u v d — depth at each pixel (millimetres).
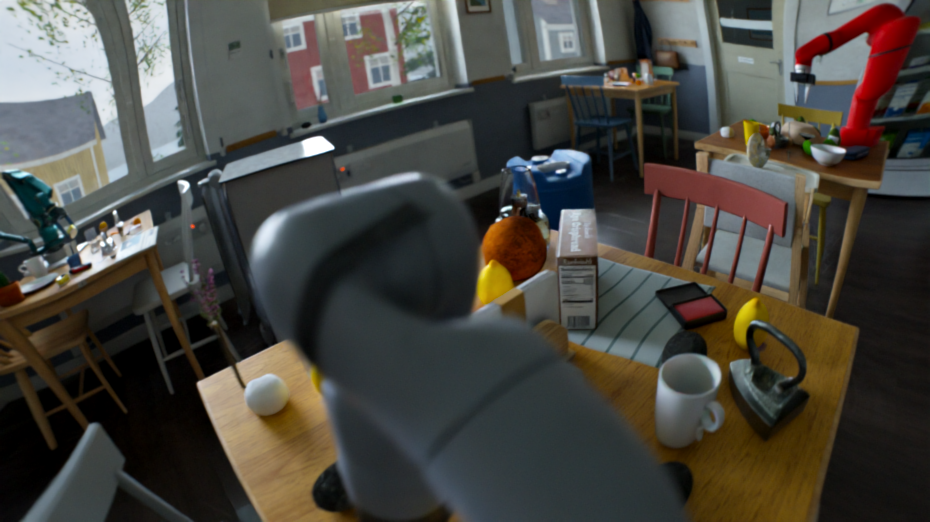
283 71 2671
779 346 546
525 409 140
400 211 193
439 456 145
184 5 2037
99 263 1438
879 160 1229
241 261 1843
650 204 3053
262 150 2596
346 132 2913
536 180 1782
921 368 1203
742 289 702
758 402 433
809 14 2876
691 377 463
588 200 1851
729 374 521
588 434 136
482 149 3659
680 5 3887
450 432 144
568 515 121
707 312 645
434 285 201
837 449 997
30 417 1683
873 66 1271
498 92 3610
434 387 150
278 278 173
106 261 1438
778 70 3361
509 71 3624
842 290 1683
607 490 123
